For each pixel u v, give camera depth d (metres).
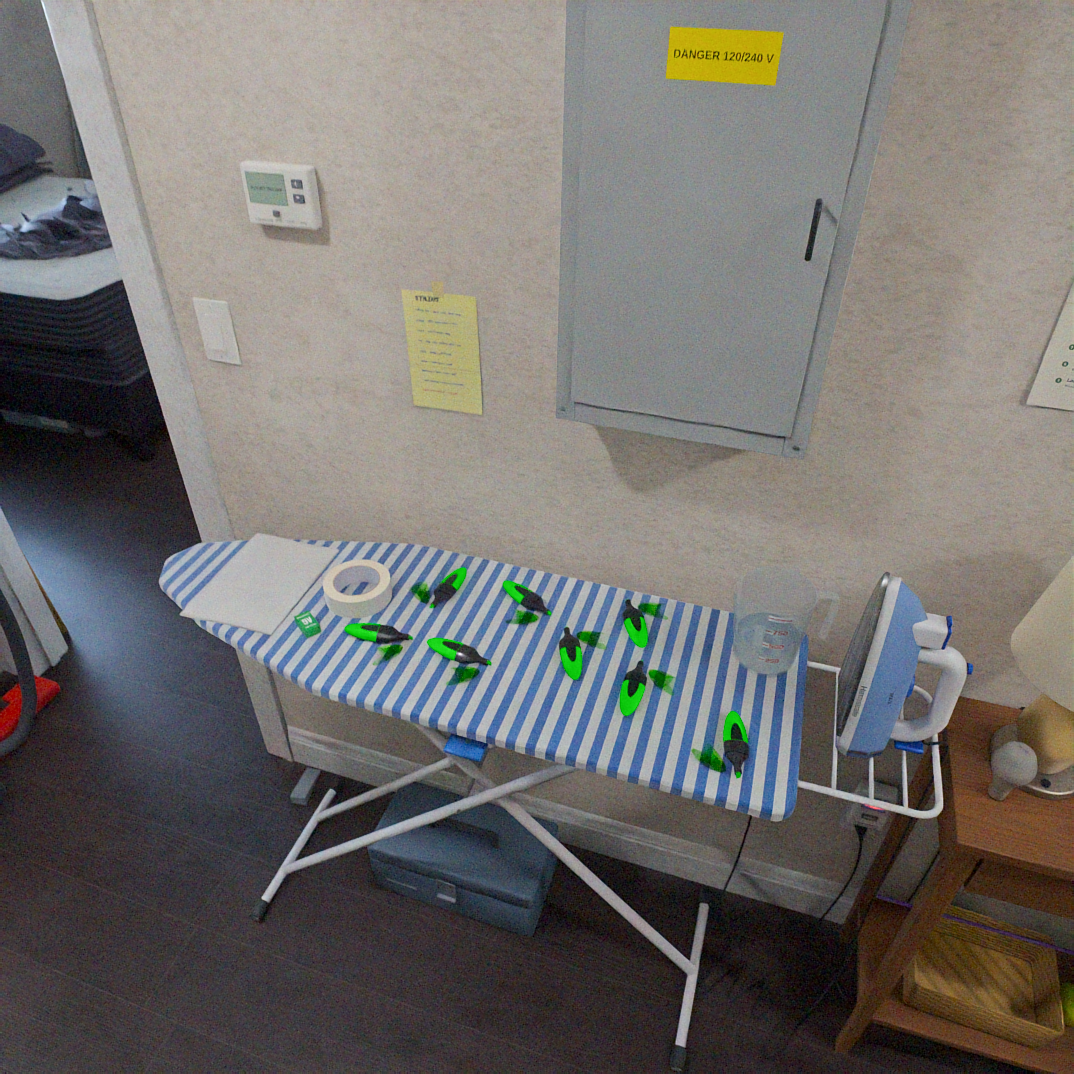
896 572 1.263
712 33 0.840
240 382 1.465
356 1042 1.618
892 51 0.803
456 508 1.477
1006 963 1.578
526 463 1.368
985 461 1.114
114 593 2.719
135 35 1.142
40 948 1.757
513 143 1.067
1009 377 1.039
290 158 1.179
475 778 1.531
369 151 1.135
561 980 1.723
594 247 1.015
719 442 1.123
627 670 1.243
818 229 0.919
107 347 3.131
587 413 1.163
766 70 0.844
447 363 1.299
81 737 2.229
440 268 1.207
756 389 1.056
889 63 0.810
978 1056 1.602
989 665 1.308
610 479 1.332
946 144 0.913
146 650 2.504
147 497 3.183
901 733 1.127
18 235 3.274
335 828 2.013
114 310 3.135
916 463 1.148
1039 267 0.955
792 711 1.180
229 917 1.824
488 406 1.325
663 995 1.699
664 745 1.128
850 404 1.129
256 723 2.279
